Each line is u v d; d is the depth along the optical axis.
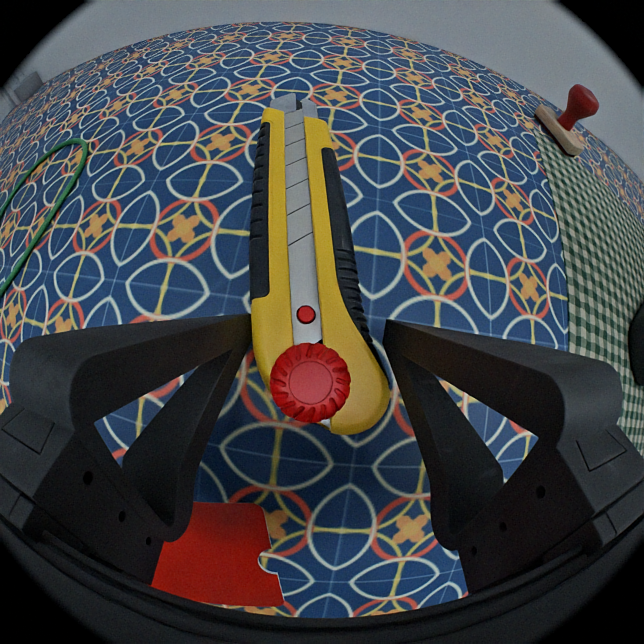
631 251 0.153
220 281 0.114
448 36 0.179
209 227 0.120
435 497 0.057
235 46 0.170
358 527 0.094
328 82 0.156
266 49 0.168
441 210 0.132
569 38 0.103
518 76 0.194
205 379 0.075
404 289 0.120
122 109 0.142
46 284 0.106
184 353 0.056
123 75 0.158
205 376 0.076
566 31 0.097
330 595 0.083
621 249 0.150
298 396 0.079
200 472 0.095
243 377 0.106
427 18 0.164
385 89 0.159
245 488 0.095
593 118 0.187
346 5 0.167
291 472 0.098
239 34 0.179
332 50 0.173
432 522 0.056
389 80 0.163
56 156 0.129
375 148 0.140
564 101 0.192
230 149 0.133
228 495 0.093
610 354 0.122
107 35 0.153
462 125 0.156
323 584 0.085
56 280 0.107
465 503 0.051
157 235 0.117
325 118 0.144
